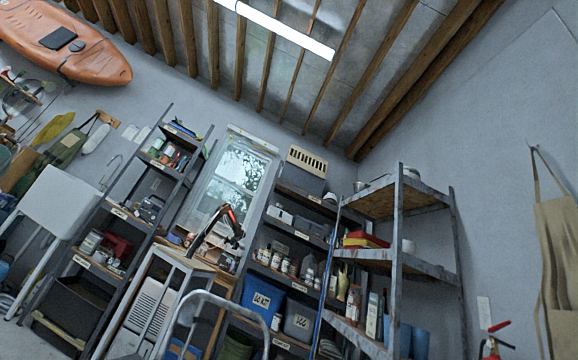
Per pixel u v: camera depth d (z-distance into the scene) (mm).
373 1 2021
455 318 1085
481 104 1454
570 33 1026
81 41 2713
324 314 1645
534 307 792
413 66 2215
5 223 1477
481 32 1691
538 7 1262
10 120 2240
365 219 2205
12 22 2608
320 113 3152
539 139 1019
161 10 2715
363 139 2912
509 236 993
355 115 2969
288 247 2303
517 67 1276
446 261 1277
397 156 2289
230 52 2958
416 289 1411
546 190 913
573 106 920
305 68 2737
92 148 2319
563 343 623
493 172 1198
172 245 1848
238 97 3357
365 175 2903
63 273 1693
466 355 943
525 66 1226
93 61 2699
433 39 2004
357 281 2063
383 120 2873
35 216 1561
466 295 1080
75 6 3318
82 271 1805
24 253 1748
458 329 1046
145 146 2574
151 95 2923
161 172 2439
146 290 1703
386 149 2587
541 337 697
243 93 3405
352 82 2649
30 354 1119
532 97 1125
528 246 900
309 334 1834
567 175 855
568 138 898
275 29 2210
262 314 1817
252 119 3176
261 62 2897
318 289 1974
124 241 1990
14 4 2704
